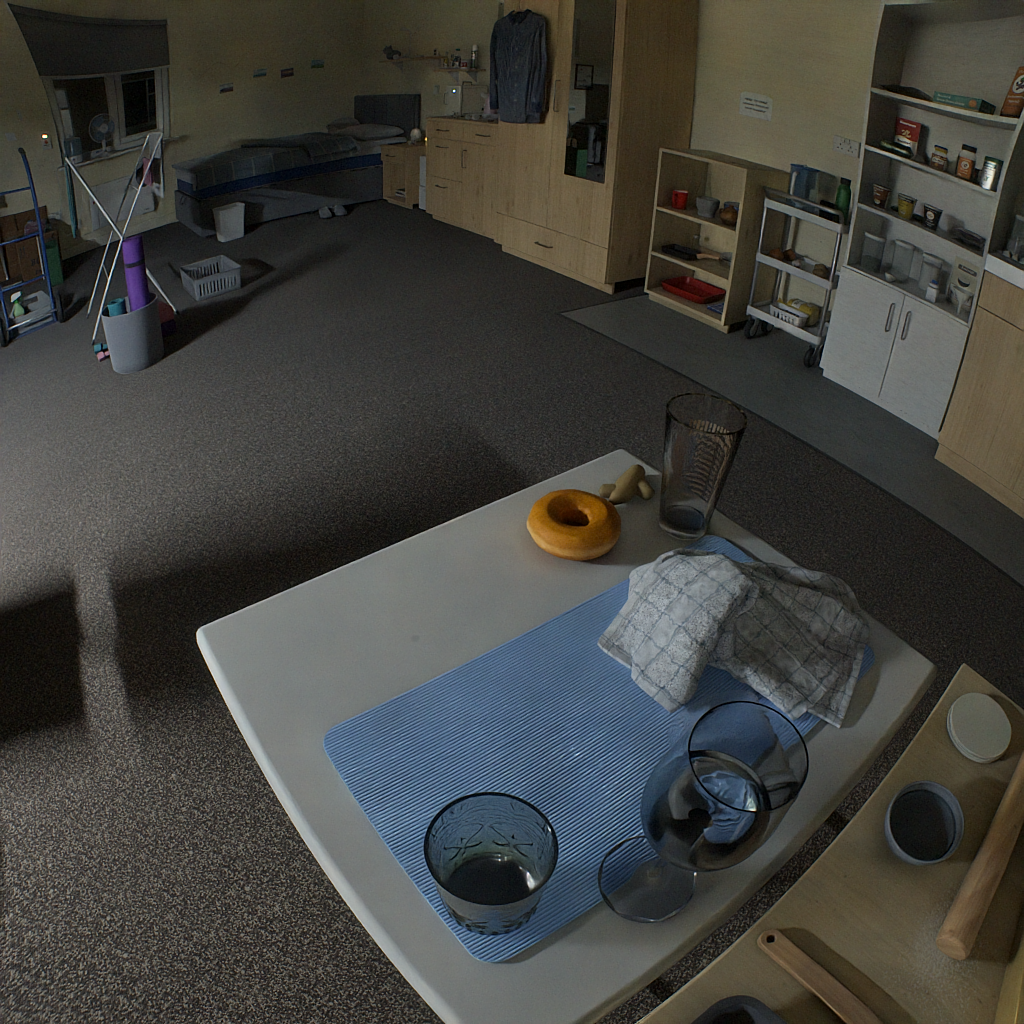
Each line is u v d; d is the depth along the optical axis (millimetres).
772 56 2614
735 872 442
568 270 3747
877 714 562
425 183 4878
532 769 518
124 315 2487
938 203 2291
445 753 526
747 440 2377
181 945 878
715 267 3187
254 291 3495
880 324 2498
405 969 374
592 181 3240
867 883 399
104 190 4577
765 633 610
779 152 2894
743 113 2941
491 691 580
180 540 1793
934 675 603
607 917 415
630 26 2612
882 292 2428
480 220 4320
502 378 2661
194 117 4836
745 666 578
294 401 2460
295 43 4990
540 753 531
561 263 3676
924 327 2323
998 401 1993
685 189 3243
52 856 956
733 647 588
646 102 2956
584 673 601
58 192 4332
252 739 523
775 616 624
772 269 3191
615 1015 861
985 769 470
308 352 2817
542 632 639
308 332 2998
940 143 2137
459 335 2995
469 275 3711
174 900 952
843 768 515
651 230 3275
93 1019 760
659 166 3054
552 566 720
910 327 2380
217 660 587
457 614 658
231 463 2115
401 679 589
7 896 882
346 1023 816
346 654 608
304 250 4159
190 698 1362
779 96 2718
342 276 3677
